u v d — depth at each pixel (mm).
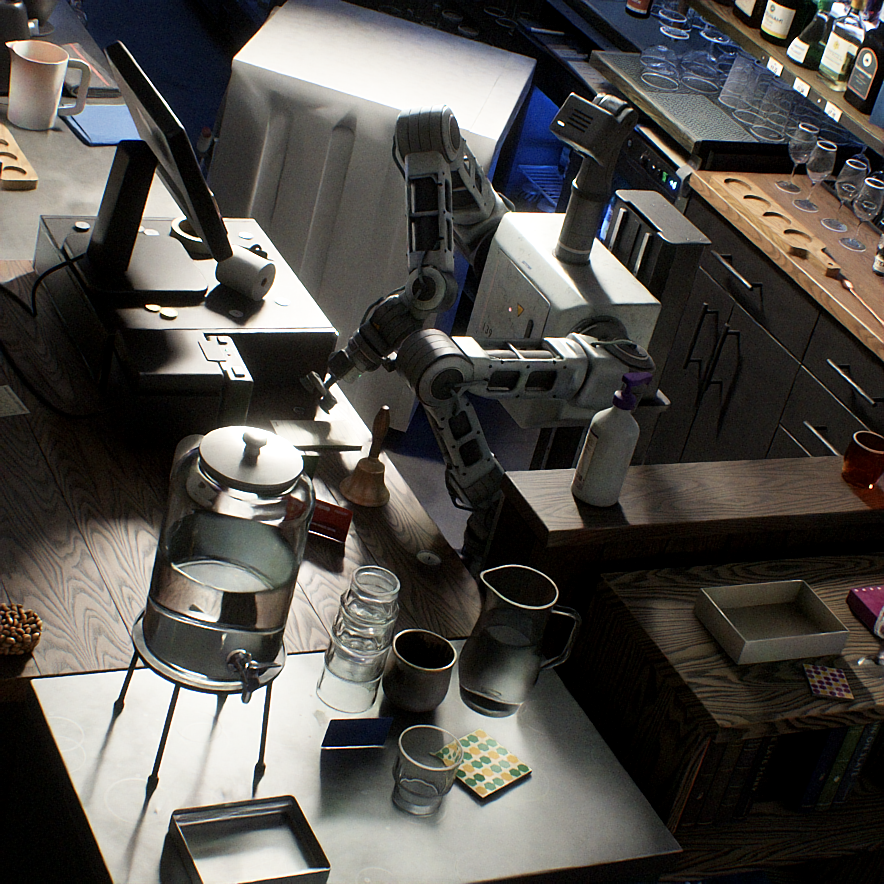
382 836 2455
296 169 4712
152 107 3157
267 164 4724
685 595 2892
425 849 2453
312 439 3277
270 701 2458
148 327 3251
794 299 4288
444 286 3245
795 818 3036
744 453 4461
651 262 3420
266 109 4657
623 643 2841
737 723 2657
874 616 2917
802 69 4456
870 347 4046
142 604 2804
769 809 3040
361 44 4895
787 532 3101
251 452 2306
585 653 2932
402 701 2648
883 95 4212
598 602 2896
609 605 2871
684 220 3472
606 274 3400
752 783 2953
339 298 4845
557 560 2916
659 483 3048
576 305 3302
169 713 2398
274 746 2550
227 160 4736
